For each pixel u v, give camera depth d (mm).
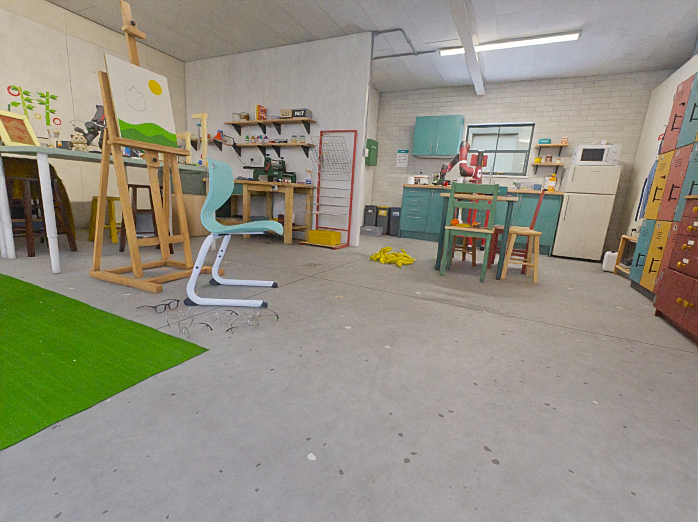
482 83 4669
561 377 1292
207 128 5087
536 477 802
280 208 4702
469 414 1024
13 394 963
